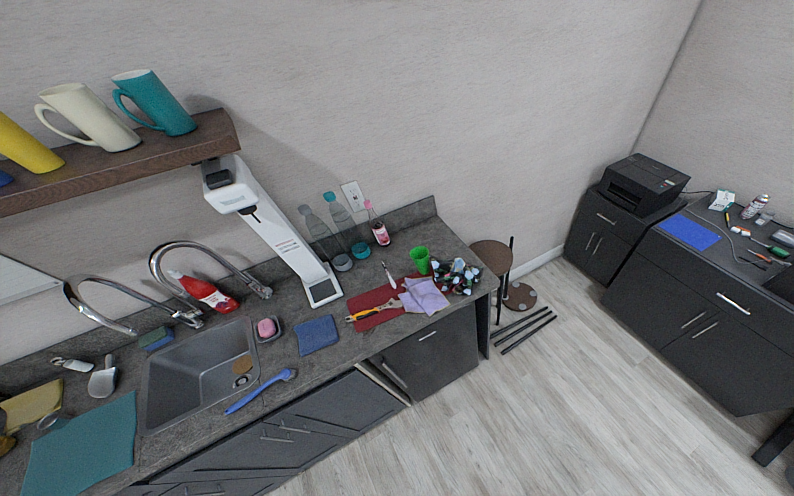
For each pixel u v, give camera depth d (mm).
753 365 1276
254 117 704
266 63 647
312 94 732
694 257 1257
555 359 1811
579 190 1784
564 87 1143
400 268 1080
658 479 1408
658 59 1313
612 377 1722
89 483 694
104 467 717
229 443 869
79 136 580
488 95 993
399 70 796
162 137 573
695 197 1596
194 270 892
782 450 1417
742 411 1445
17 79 498
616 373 1736
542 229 1894
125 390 843
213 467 935
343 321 949
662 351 1709
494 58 912
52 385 847
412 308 955
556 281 2188
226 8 562
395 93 832
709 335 1387
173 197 733
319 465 1524
